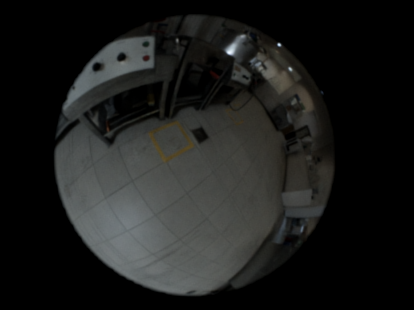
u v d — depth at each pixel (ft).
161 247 1.285
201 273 1.108
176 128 2.436
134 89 1.652
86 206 0.760
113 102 1.332
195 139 2.566
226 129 3.262
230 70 1.423
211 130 2.921
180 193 1.970
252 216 2.595
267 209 3.128
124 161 1.657
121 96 1.537
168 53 0.663
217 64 1.168
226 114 3.625
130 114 1.524
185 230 1.689
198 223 1.867
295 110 4.710
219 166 2.619
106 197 1.200
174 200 1.865
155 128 2.194
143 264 0.787
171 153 2.178
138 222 1.354
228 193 2.464
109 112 1.267
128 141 1.816
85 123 0.598
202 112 3.049
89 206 0.824
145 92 1.862
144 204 1.572
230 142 3.123
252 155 3.524
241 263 1.605
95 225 0.702
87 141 1.210
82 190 0.833
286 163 6.521
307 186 2.330
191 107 2.919
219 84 1.948
